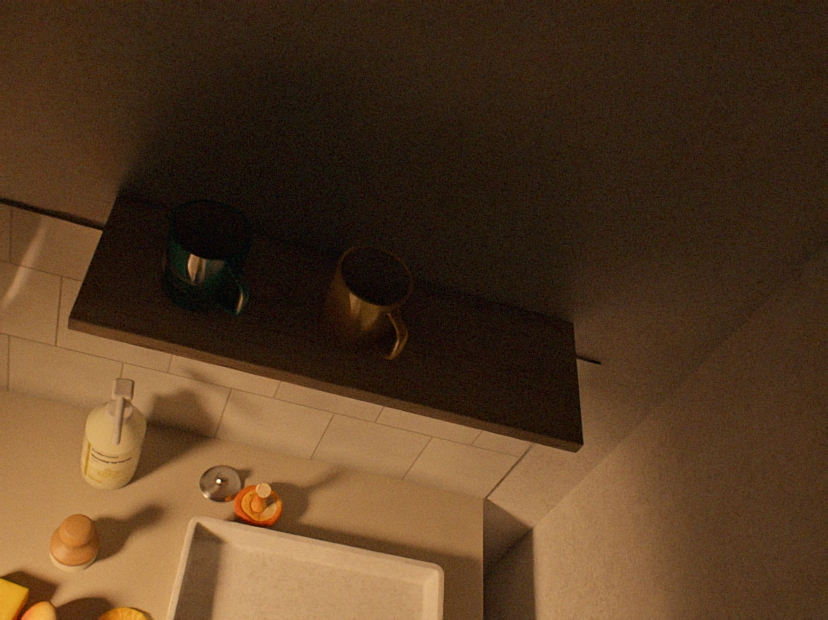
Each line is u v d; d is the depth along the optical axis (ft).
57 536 3.803
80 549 3.786
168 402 4.252
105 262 3.067
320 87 2.872
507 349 3.450
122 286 3.030
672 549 3.682
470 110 2.908
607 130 2.938
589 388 4.016
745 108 2.844
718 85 2.785
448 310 3.472
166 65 2.842
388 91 2.870
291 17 2.688
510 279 3.504
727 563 3.319
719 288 3.477
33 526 3.911
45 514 3.960
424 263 3.463
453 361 3.320
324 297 3.147
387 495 4.599
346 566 4.263
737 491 3.375
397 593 4.274
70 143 3.106
